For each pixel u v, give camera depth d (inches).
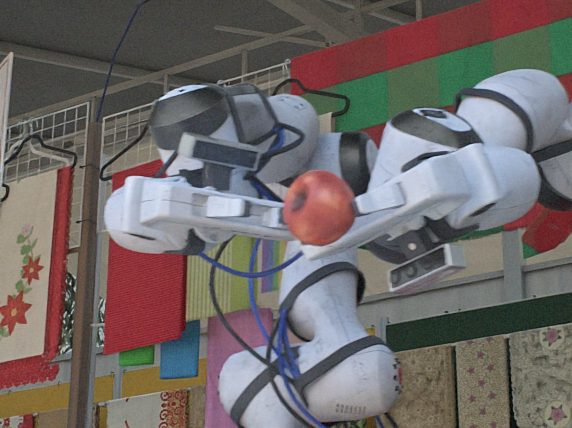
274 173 73.24
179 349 163.31
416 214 55.23
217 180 59.82
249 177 65.19
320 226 52.01
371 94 154.97
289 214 52.64
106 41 234.31
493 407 217.80
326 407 73.16
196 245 60.43
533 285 235.92
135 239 63.28
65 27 222.15
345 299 76.82
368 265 338.61
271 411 73.05
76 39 230.77
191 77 270.40
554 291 233.41
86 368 166.44
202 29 233.61
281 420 72.83
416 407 225.42
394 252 61.83
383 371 72.66
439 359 225.85
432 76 151.04
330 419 73.97
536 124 67.90
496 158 59.02
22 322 171.93
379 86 154.71
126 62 251.25
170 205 55.92
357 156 78.07
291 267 78.46
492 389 218.87
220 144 59.71
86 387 165.75
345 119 155.89
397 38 155.46
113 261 167.87
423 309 246.39
